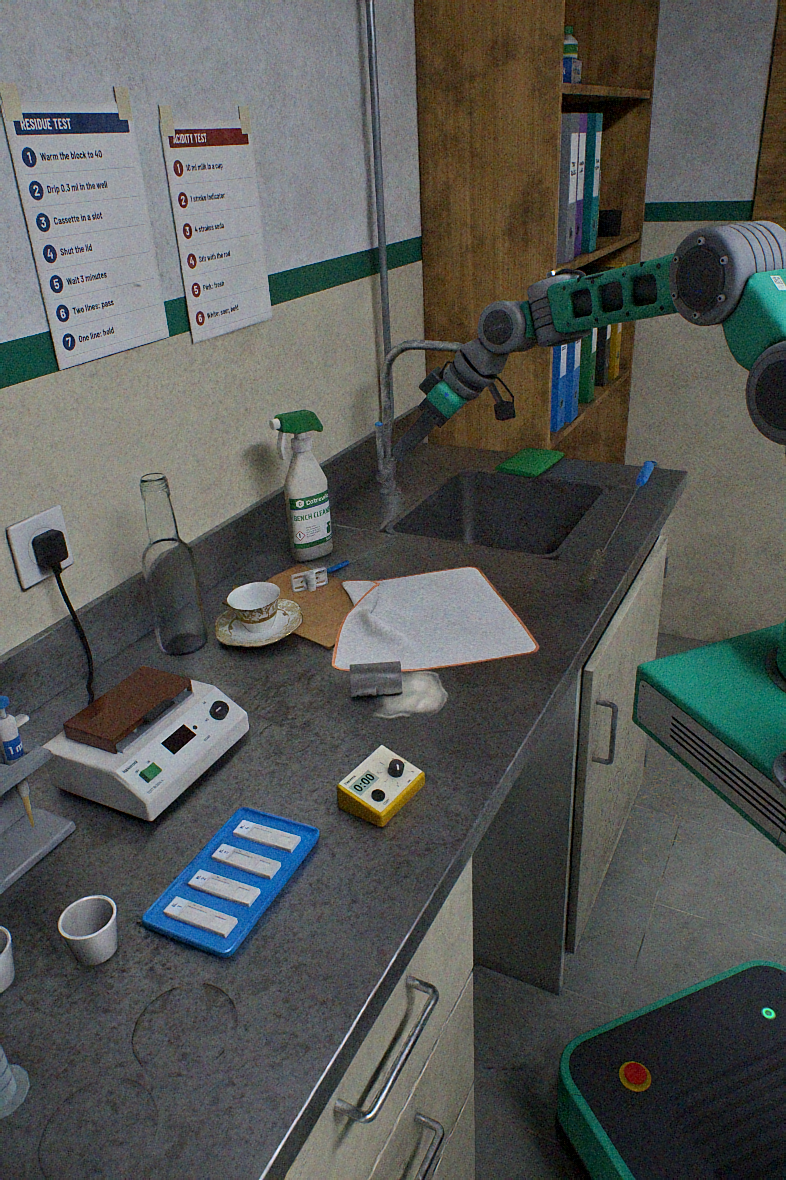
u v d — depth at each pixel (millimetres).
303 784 980
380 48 1633
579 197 1957
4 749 868
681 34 2228
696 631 2921
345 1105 755
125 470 1234
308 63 1446
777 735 856
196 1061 688
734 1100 1288
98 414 1171
